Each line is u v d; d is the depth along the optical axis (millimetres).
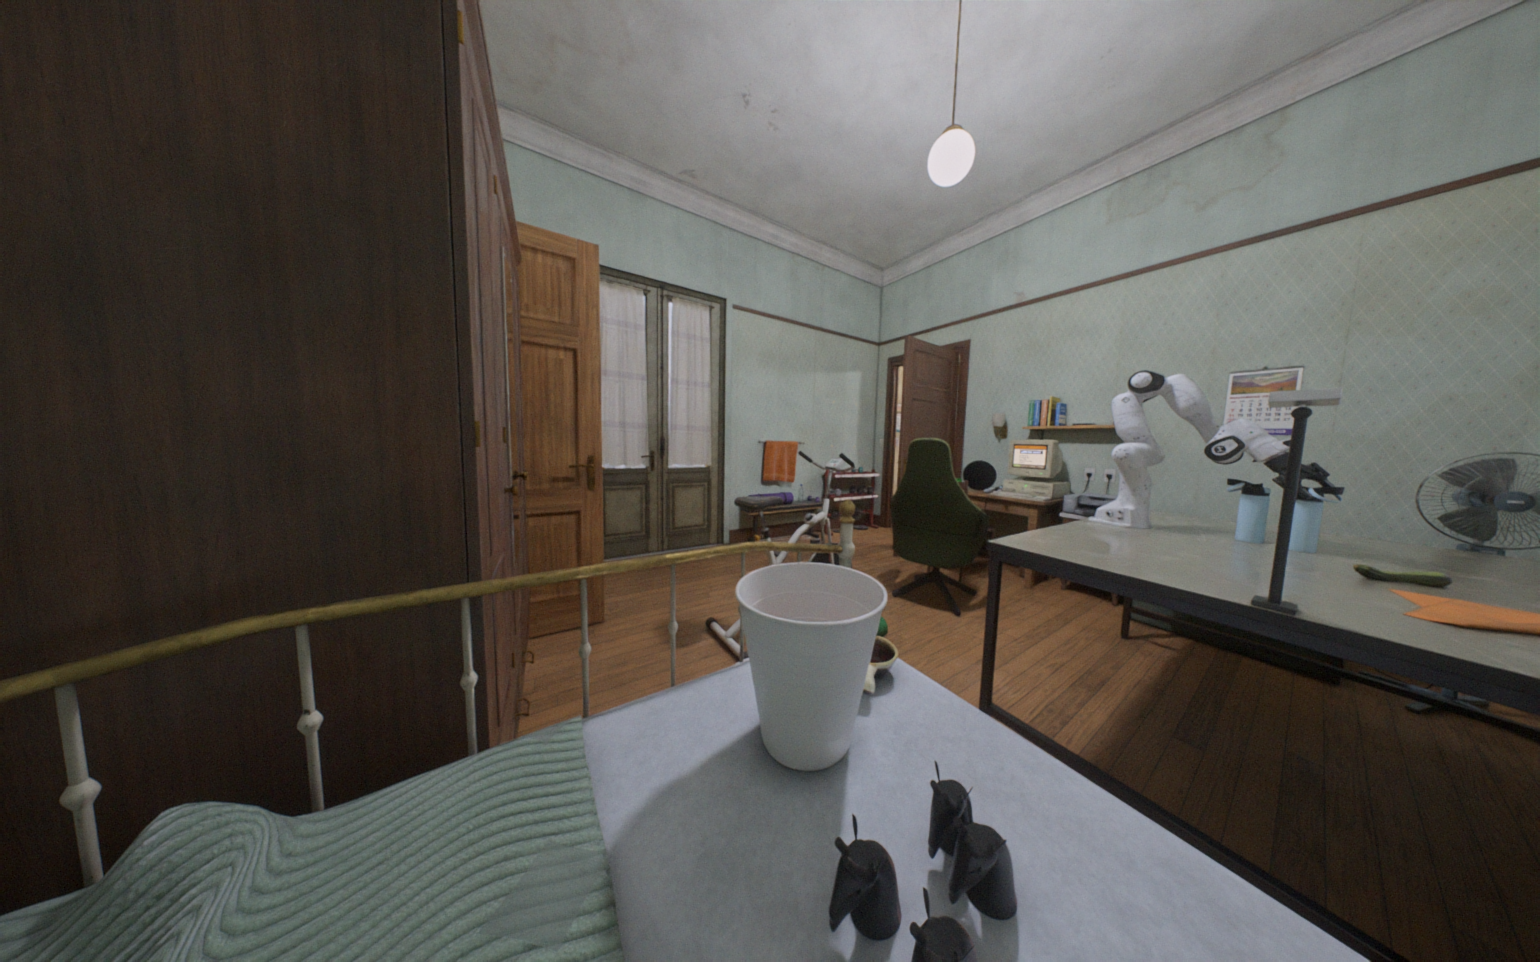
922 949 327
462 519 686
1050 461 3033
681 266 3550
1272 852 1070
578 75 2387
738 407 4029
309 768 530
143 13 463
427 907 390
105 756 497
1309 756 1420
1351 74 2096
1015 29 2055
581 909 391
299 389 563
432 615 675
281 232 540
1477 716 1395
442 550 674
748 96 2503
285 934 365
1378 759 1418
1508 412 1789
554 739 609
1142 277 2871
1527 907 959
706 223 3649
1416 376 1976
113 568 488
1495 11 1775
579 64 2316
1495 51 1787
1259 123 2382
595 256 2069
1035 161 2994
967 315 4076
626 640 2076
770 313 4151
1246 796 1243
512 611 1214
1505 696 599
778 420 4339
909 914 414
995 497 3211
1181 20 1986
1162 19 1984
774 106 2572
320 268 564
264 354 541
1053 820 525
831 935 395
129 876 354
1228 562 1145
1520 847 1110
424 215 622
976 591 2870
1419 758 1430
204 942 343
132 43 461
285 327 550
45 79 432
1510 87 1762
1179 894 441
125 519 489
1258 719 1611
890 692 784
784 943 389
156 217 482
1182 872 464
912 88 2414
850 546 1093
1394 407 2030
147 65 468
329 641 605
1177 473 2742
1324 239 2196
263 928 368
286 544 570
